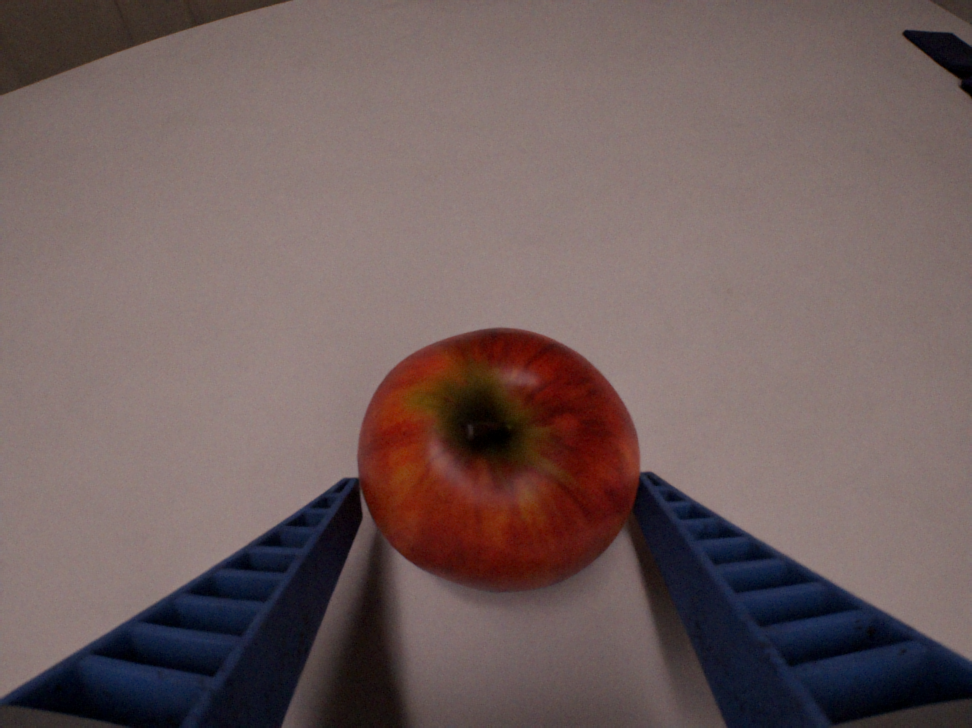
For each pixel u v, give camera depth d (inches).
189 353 7.37
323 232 8.59
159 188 9.37
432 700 5.09
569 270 8.11
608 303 7.78
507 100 10.56
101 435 6.66
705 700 4.99
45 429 6.69
